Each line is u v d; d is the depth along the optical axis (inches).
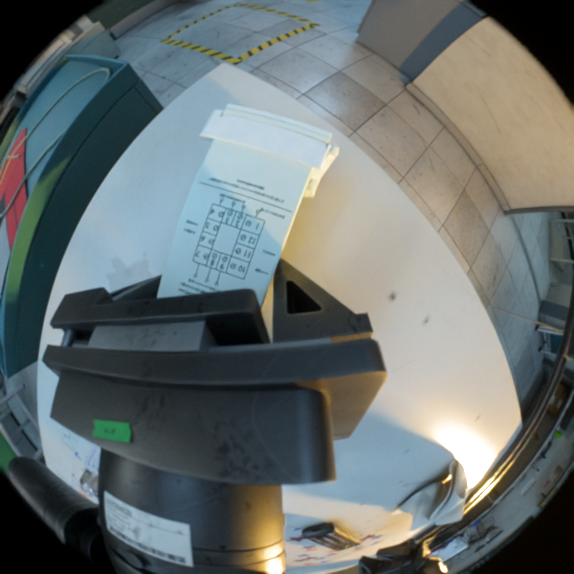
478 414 6.84
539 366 48.47
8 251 4.90
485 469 8.37
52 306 5.13
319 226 5.40
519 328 43.29
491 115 20.97
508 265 40.10
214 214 3.49
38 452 22.10
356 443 6.36
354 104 33.56
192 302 2.17
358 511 7.25
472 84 18.28
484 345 6.27
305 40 30.16
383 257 5.59
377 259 5.58
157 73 29.26
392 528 8.31
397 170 35.79
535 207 26.48
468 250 38.67
